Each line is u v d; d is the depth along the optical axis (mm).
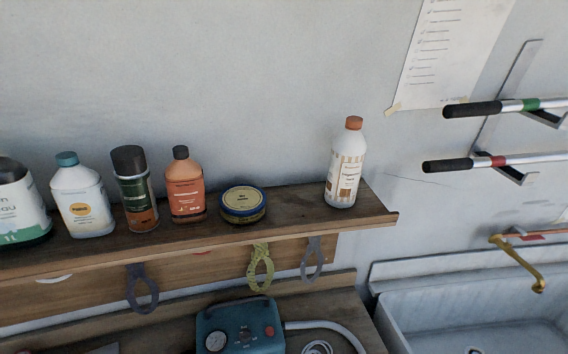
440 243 1283
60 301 994
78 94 713
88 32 658
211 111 789
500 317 1512
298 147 902
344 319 1176
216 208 864
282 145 886
